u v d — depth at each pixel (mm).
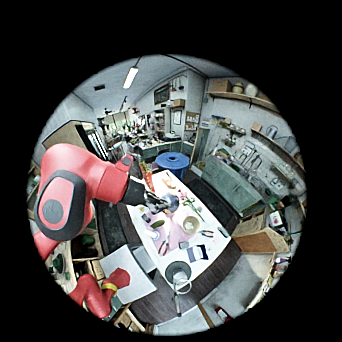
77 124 541
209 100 922
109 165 115
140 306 470
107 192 114
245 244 843
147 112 2357
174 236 598
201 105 1168
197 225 591
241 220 1311
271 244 368
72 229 50
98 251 950
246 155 1094
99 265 724
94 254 832
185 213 721
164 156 1420
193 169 2401
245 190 1097
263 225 560
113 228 1376
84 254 687
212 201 1774
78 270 408
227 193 1560
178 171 1269
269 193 799
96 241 1062
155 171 2456
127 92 1149
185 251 520
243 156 1173
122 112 4178
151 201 190
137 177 2304
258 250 574
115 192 123
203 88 727
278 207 549
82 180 72
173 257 494
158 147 1800
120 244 1196
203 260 460
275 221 435
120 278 288
